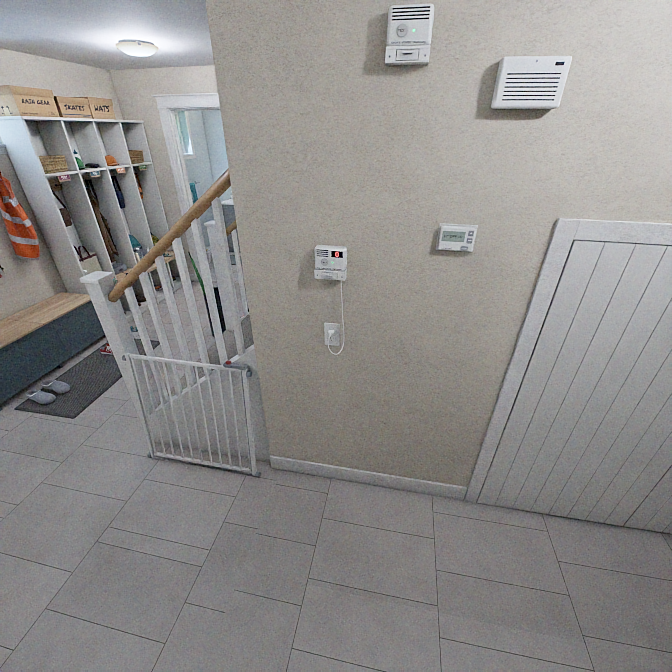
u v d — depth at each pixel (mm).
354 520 1822
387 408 1690
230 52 1054
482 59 950
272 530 1774
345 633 1402
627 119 955
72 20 2005
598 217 1095
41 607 1466
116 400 2635
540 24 890
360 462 1938
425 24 902
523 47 920
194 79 3490
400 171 1138
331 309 1461
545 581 1566
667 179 1007
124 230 3685
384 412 1707
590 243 1119
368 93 1043
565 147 1017
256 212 1304
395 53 945
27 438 2297
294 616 1452
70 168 3063
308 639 1384
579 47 898
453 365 1489
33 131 2891
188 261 4627
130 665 1307
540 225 1140
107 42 2504
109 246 3590
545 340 1324
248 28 1014
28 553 1659
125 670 1294
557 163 1042
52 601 1487
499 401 1520
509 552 1679
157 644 1365
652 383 1330
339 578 1581
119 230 3697
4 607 1463
